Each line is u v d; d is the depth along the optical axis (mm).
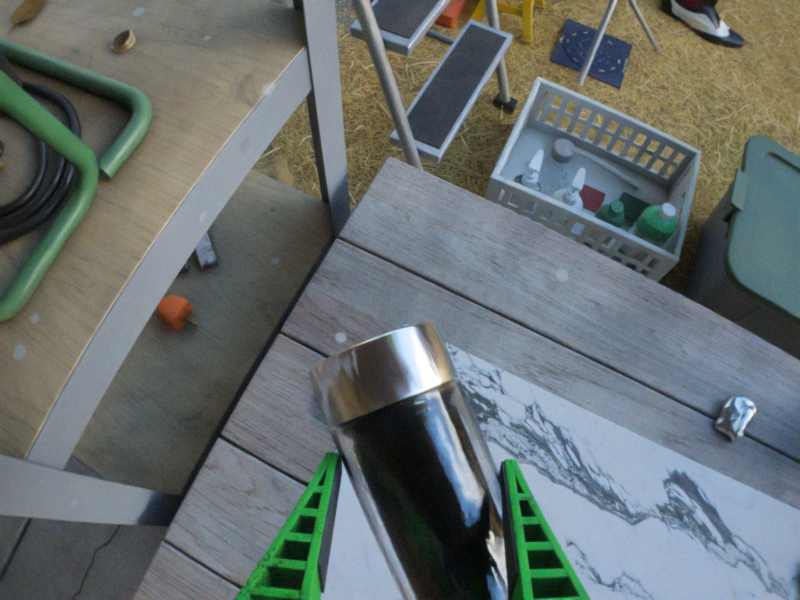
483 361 529
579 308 553
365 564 461
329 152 541
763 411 521
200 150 365
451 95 1087
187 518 466
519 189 1102
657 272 1127
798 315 892
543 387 523
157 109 377
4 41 386
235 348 626
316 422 503
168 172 358
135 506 460
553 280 562
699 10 1488
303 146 1324
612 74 1450
